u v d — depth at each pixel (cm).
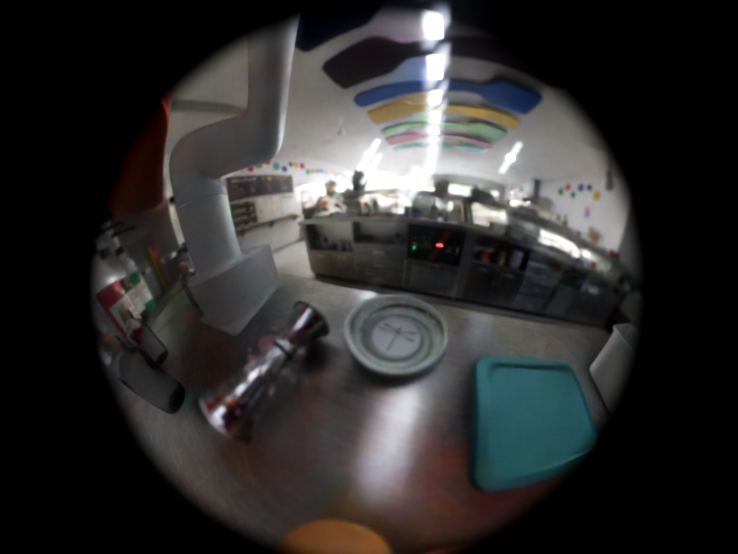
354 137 281.1
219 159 7.4
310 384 9.8
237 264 13.9
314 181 467.8
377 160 507.9
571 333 7.9
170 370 5.8
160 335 9.1
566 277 72.3
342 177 626.6
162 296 21.4
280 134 10.0
